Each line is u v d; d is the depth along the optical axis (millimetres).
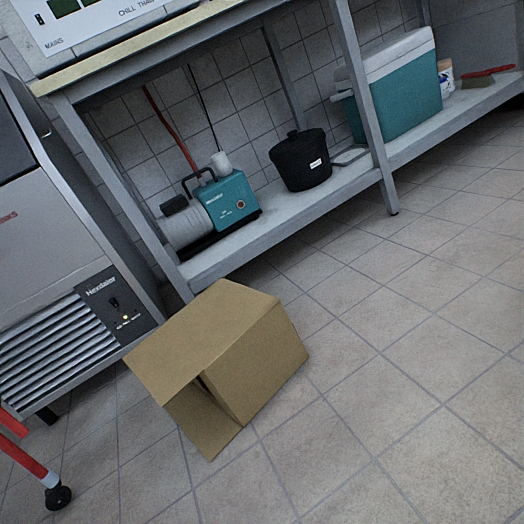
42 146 1017
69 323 1182
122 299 1202
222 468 865
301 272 1433
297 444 835
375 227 1480
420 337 938
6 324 1091
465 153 1690
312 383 962
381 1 1863
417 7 1843
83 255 1113
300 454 812
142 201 1725
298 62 1799
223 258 1297
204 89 1675
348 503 691
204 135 1737
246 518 746
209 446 926
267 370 951
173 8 993
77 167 1439
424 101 1573
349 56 1203
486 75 1609
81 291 1144
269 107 1814
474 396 758
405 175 1764
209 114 1716
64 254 1091
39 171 1001
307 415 887
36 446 1226
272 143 1879
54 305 1143
